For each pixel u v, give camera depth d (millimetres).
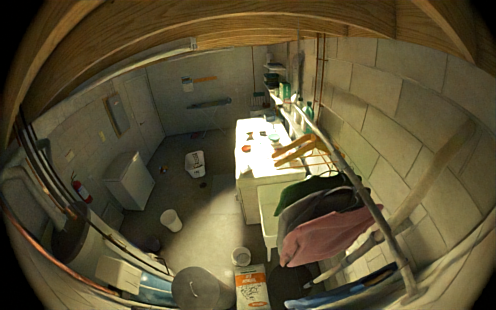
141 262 932
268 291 1350
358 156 882
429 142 367
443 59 206
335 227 570
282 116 2842
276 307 1182
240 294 1209
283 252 615
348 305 463
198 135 4293
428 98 337
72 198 693
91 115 1594
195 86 3697
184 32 648
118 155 2319
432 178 227
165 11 312
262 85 3896
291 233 523
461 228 171
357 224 566
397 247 245
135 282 510
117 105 2180
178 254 1704
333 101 1102
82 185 1276
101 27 257
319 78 1260
